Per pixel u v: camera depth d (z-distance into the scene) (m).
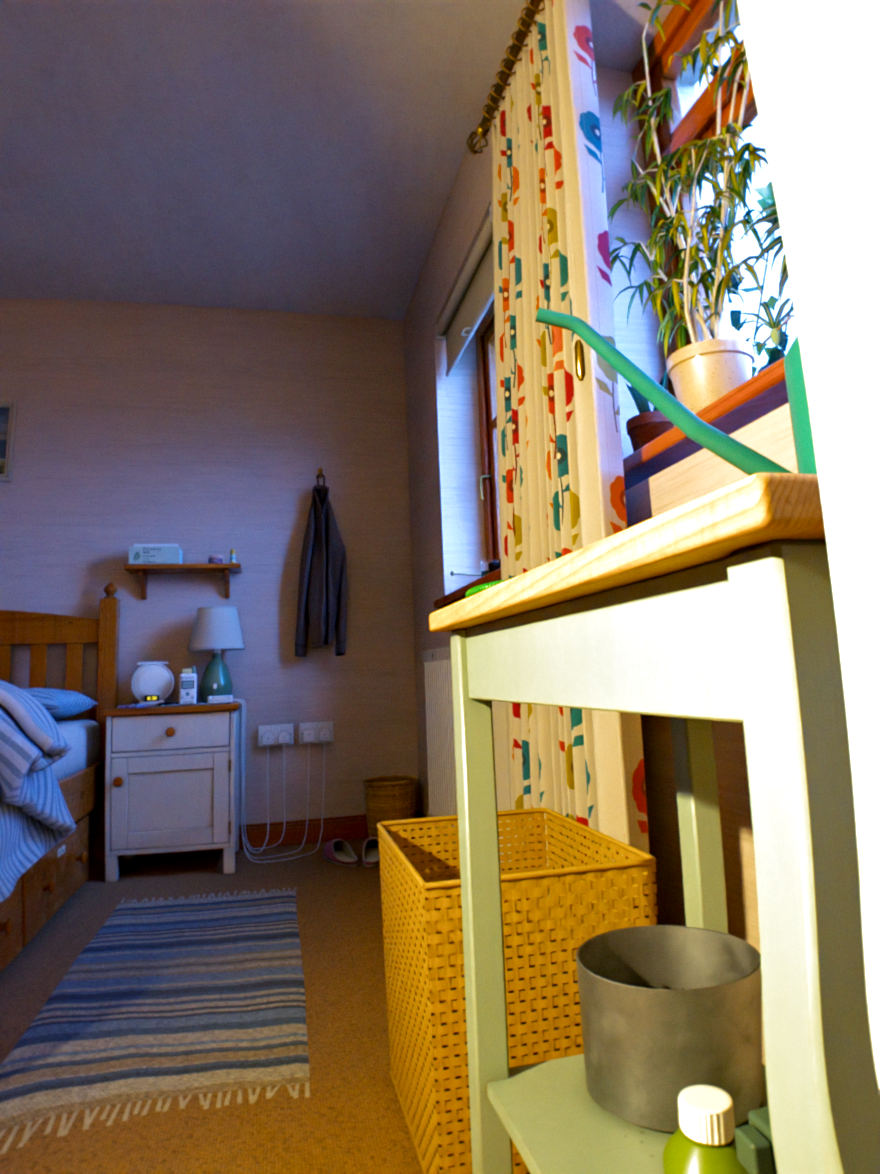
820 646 0.291
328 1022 1.438
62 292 3.202
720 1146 0.417
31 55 1.934
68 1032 1.374
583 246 1.258
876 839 0.084
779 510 0.273
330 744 3.210
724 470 1.057
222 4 1.819
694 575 0.366
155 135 2.289
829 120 0.090
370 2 1.844
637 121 1.667
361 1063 1.267
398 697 3.310
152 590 3.149
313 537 3.213
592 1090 0.675
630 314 1.570
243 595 3.230
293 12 1.861
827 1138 0.260
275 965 1.744
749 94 1.286
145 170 2.455
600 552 0.403
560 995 0.924
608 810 1.153
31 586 3.042
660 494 1.230
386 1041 1.350
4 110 2.116
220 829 2.669
